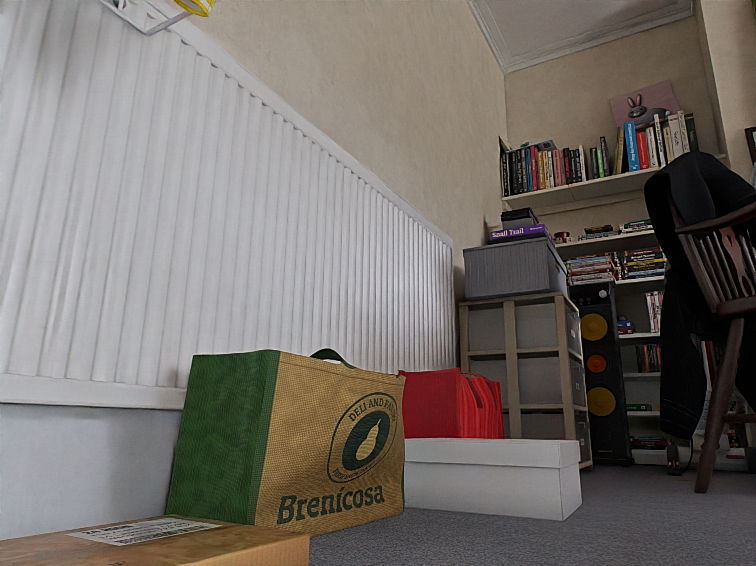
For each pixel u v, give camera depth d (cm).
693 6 281.5
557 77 319.5
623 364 262.4
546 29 307.2
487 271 192.5
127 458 78.0
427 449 98.7
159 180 80.5
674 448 197.0
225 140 94.3
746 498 117.9
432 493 96.6
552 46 319.2
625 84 297.8
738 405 190.5
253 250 97.9
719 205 148.5
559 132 310.5
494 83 314.0
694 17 287.7
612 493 124.0
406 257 155.6
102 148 72.8
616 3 287.8
